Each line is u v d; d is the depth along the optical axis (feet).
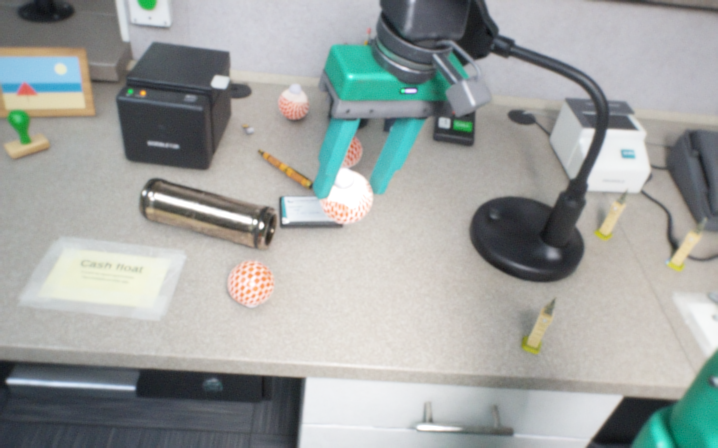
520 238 3.001
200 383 2.620
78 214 2.914
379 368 2.435
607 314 2.789
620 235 3.241
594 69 4.028
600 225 3.288
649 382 2.520
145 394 2.679
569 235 2.915
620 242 3.196
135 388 2.646
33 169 3.132
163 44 3.393
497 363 2.510
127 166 3.234
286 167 3.301
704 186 3.434
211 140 3.226
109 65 3.650
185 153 3.170
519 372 2.487
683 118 4.289
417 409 2.781
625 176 3.438
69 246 2.749
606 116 2.511
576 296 2.856
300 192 3.225
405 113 1.813
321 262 2.845
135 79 3.086
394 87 1.703
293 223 2.997
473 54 2.660
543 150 3.805
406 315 2.654
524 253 2.919
